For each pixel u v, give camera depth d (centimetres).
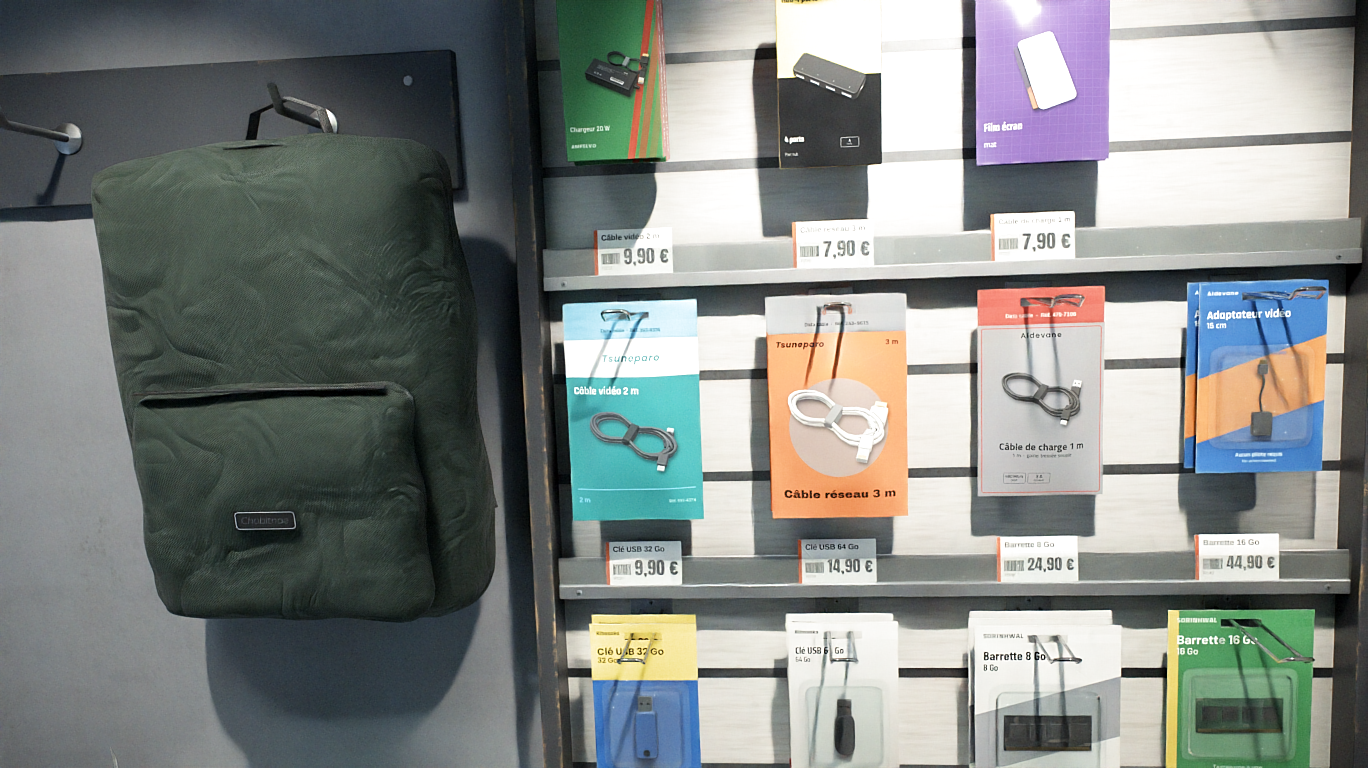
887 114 98.5
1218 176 96.6
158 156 92.3
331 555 91.9
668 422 96.3
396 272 89.5
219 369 92.3
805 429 95.2
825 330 94.8
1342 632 98.8
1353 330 95.6
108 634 115.0
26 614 115.6
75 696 116.3
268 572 93.4
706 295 102.0
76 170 107.4
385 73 103.4
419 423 92.5
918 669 104.4
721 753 107.2
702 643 106.1
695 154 100.5
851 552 100.9
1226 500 99.9
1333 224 93.7
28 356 112.1
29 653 116.1
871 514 96.3
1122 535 101.1
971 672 98.0
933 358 100.7
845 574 101.1
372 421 89.1
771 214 100.5
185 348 91.7
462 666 111.8
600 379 96.7
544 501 101.4
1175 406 99.3
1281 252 93.8
